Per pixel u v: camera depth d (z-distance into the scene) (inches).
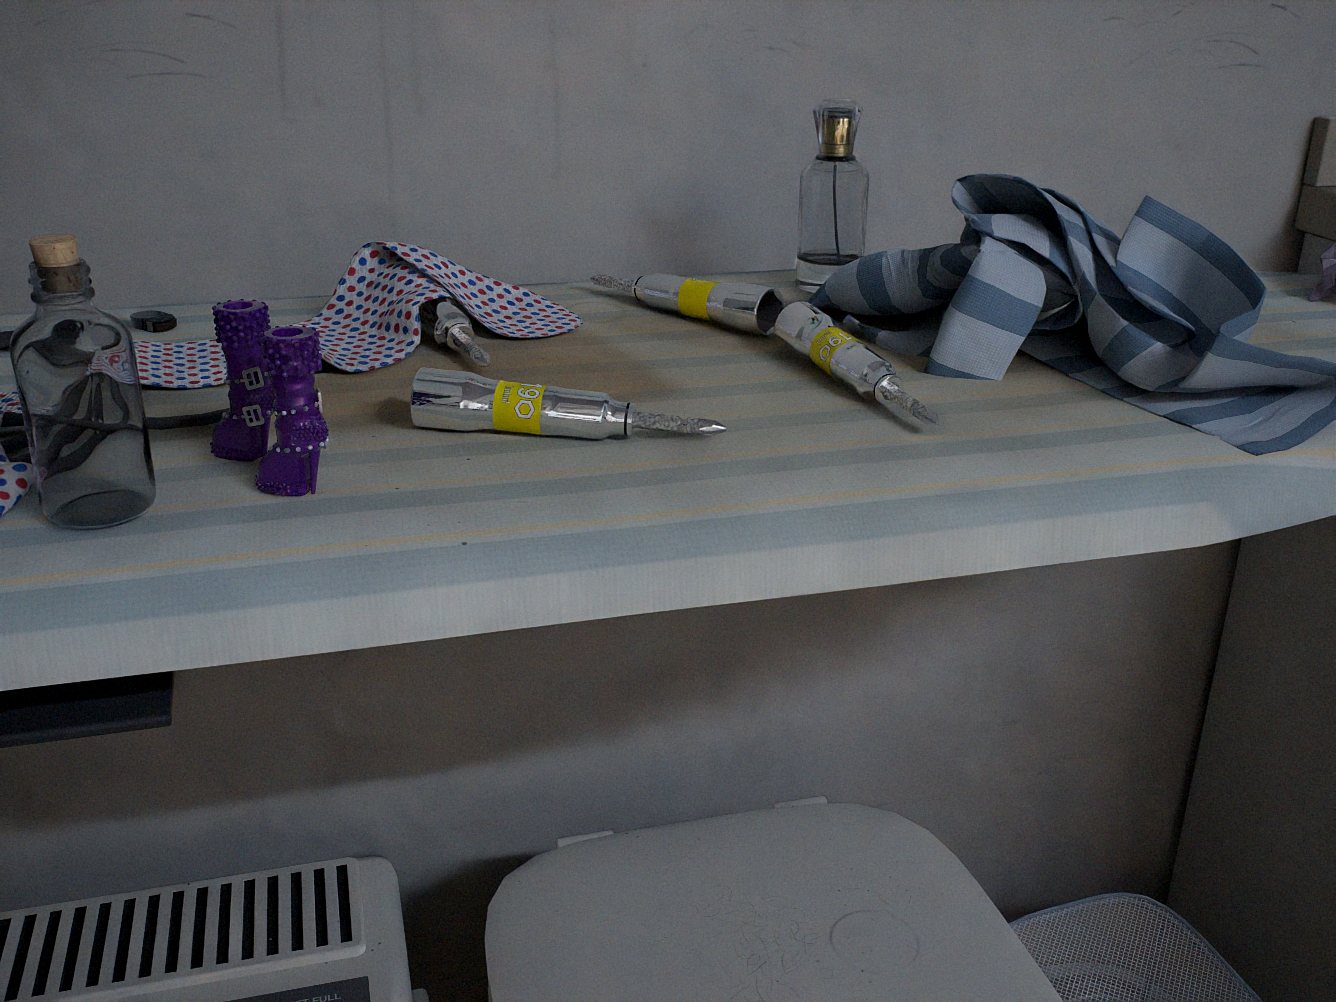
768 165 34.99
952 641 42.94
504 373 24.93
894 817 37.32
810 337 25.12
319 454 19.48
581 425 21.67
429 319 26.25
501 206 33.57
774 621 40.80
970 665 43.54
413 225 33.18
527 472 20.77
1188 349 25.19
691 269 35.57
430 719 38.96
